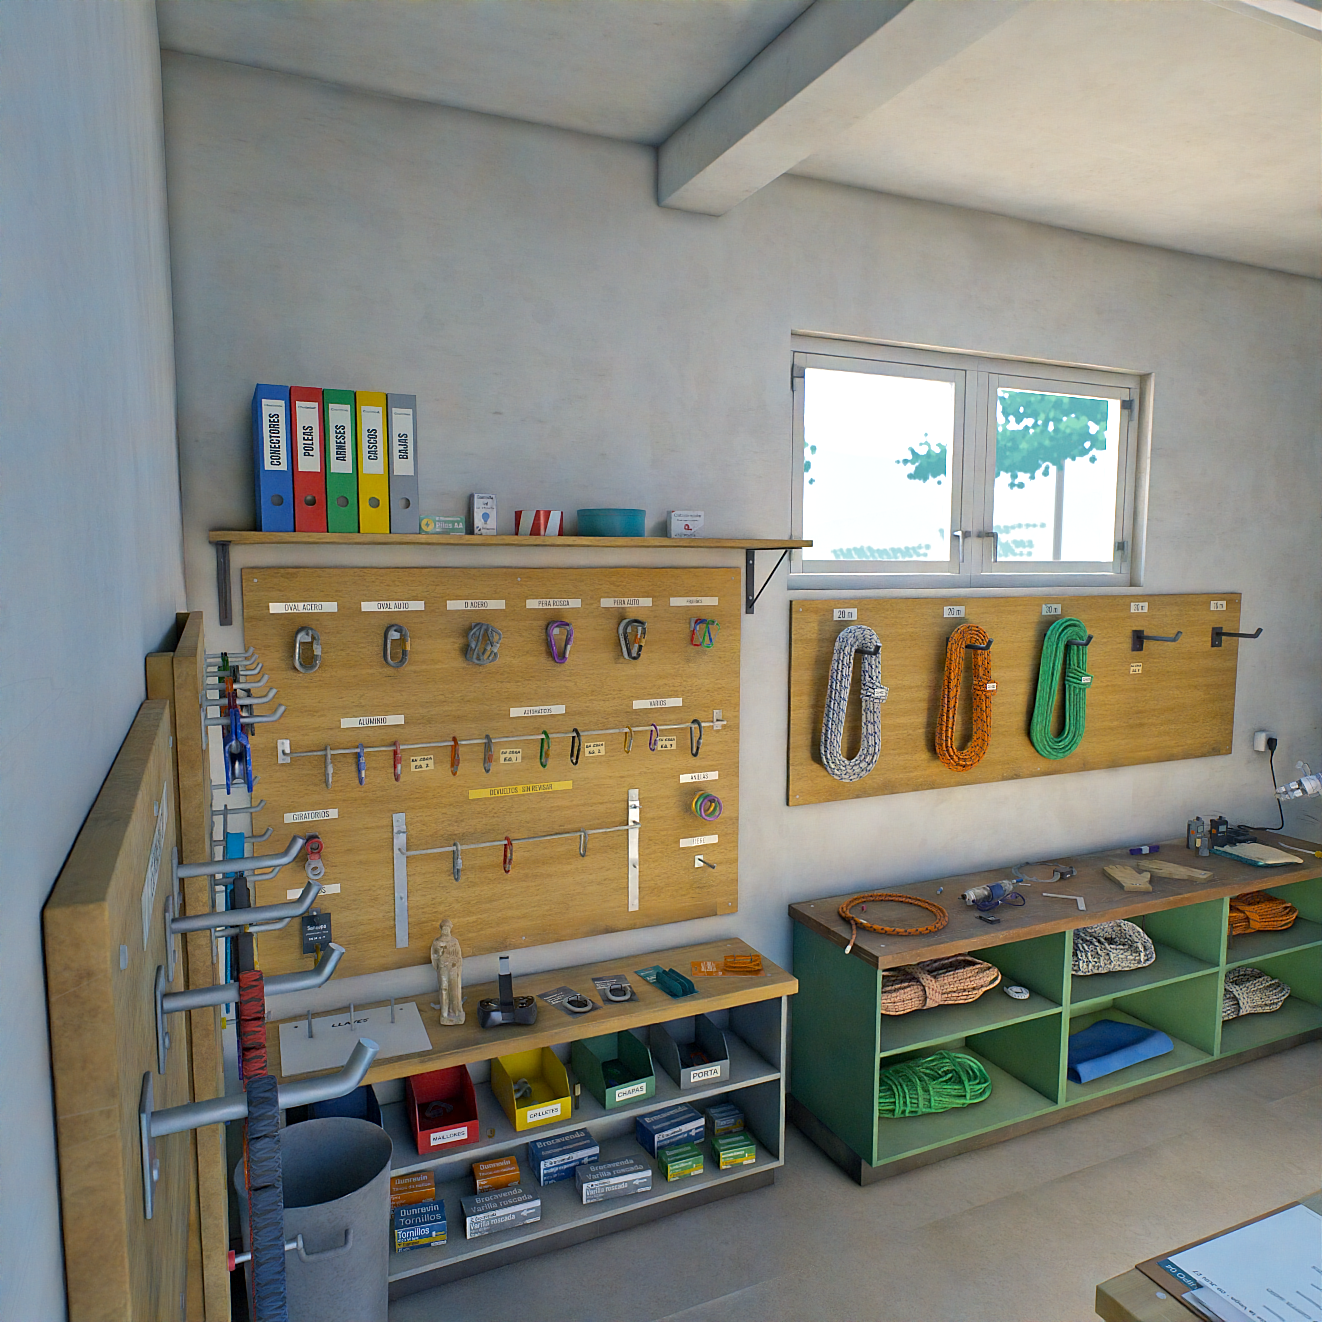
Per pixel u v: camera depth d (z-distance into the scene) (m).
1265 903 3.727
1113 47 2.203
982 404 3.379
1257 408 3.889
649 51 2.223
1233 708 3.970
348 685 2.500
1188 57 2.245
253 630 2.393
